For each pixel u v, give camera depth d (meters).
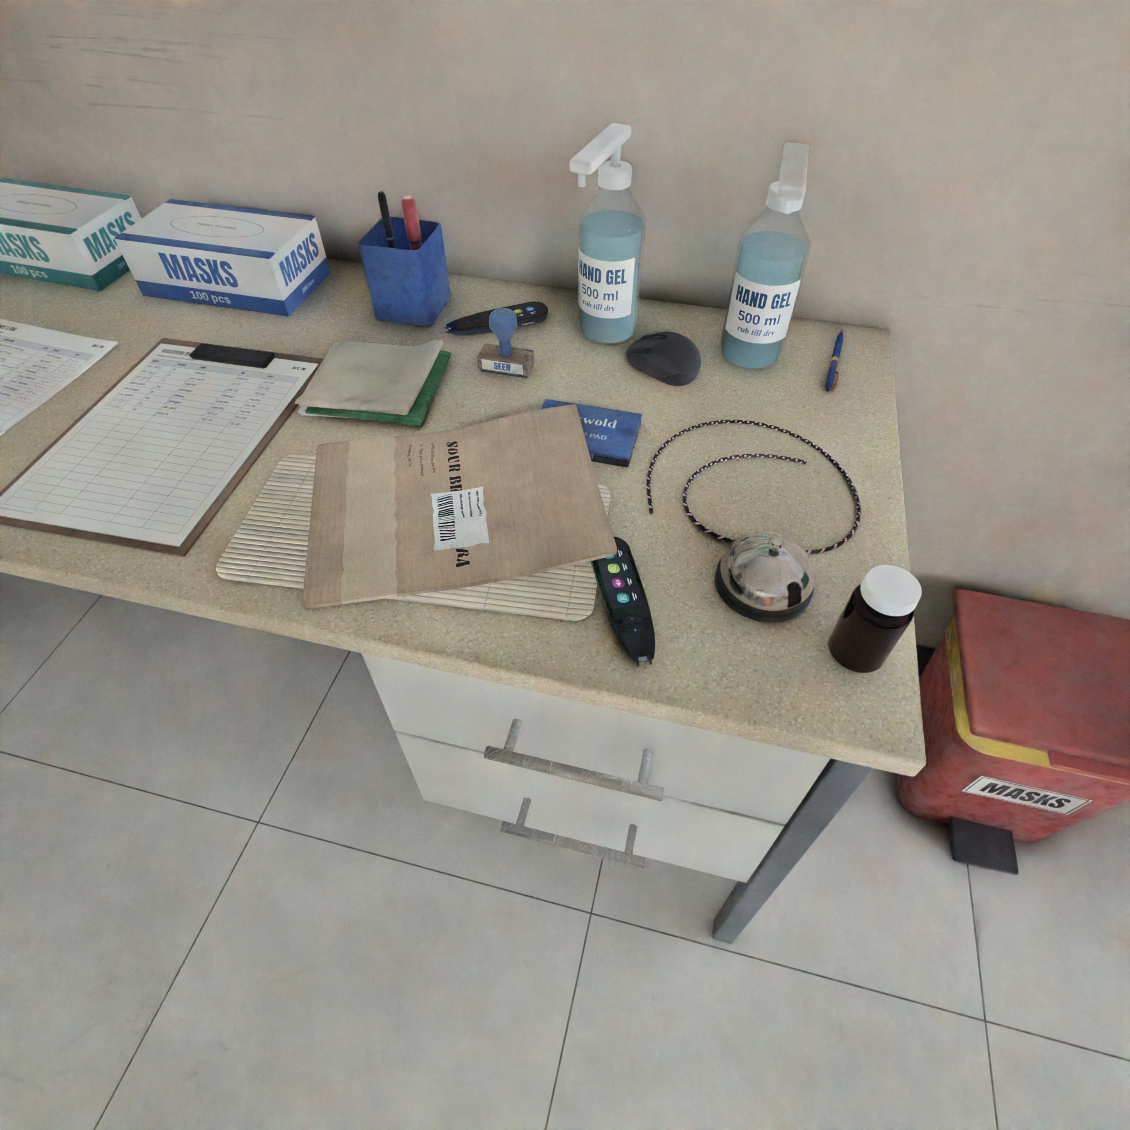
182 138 0.934
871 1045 1.011
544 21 0.736
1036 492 1.018
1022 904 1.132
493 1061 1.000
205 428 0.755
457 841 1.198
